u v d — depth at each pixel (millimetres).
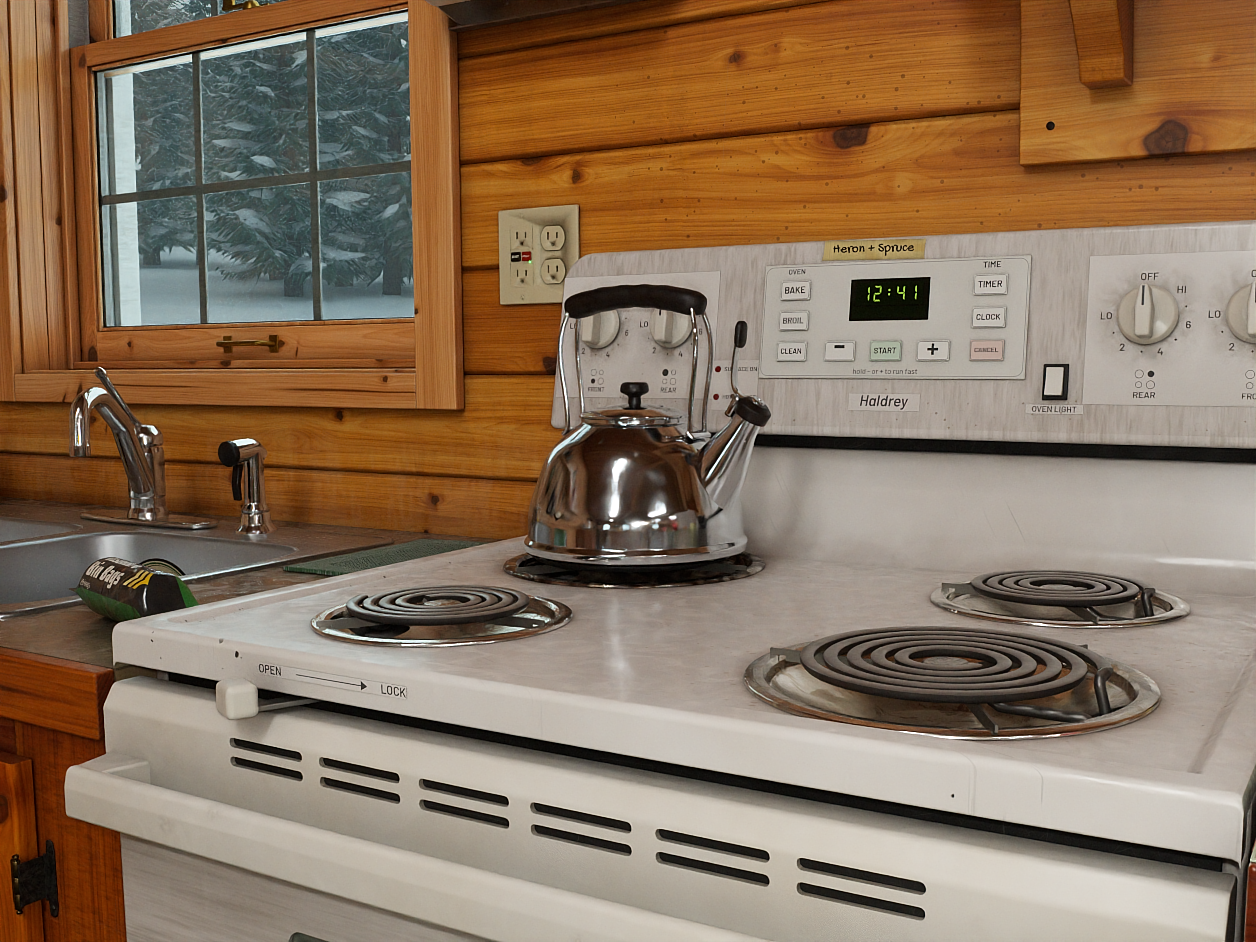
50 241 2141
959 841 632
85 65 2125
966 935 619
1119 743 662
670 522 1128
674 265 1358
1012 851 618
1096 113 1205
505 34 1566
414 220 1636
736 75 1413
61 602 1211
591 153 1520
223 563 1621
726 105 1423
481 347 1624
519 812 754
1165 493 1121
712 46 1425
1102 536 1140
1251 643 878
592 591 1099
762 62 1396
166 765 916
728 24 1413
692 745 706
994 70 1270
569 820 737
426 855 748
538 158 1560
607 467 1139
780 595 1073
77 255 2174
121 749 941
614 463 1139
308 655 856
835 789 664
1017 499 1185
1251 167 1159
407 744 807
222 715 889
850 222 1361
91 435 2037
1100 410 1127
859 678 751
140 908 956
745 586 1115
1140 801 586
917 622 962
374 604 995
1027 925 603
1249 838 598
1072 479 1163
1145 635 908
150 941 954
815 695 832
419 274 1639
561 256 1544
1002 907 609
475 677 790
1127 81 1168
